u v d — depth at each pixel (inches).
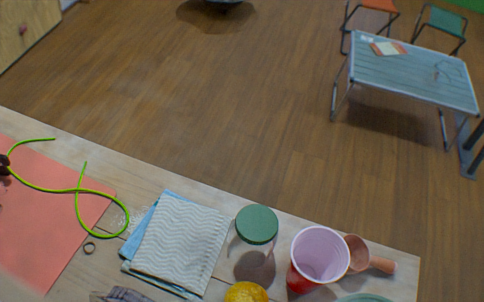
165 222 27.32
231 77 91.37
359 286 24.01
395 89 67.15
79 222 27.67
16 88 89.78
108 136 79.02
